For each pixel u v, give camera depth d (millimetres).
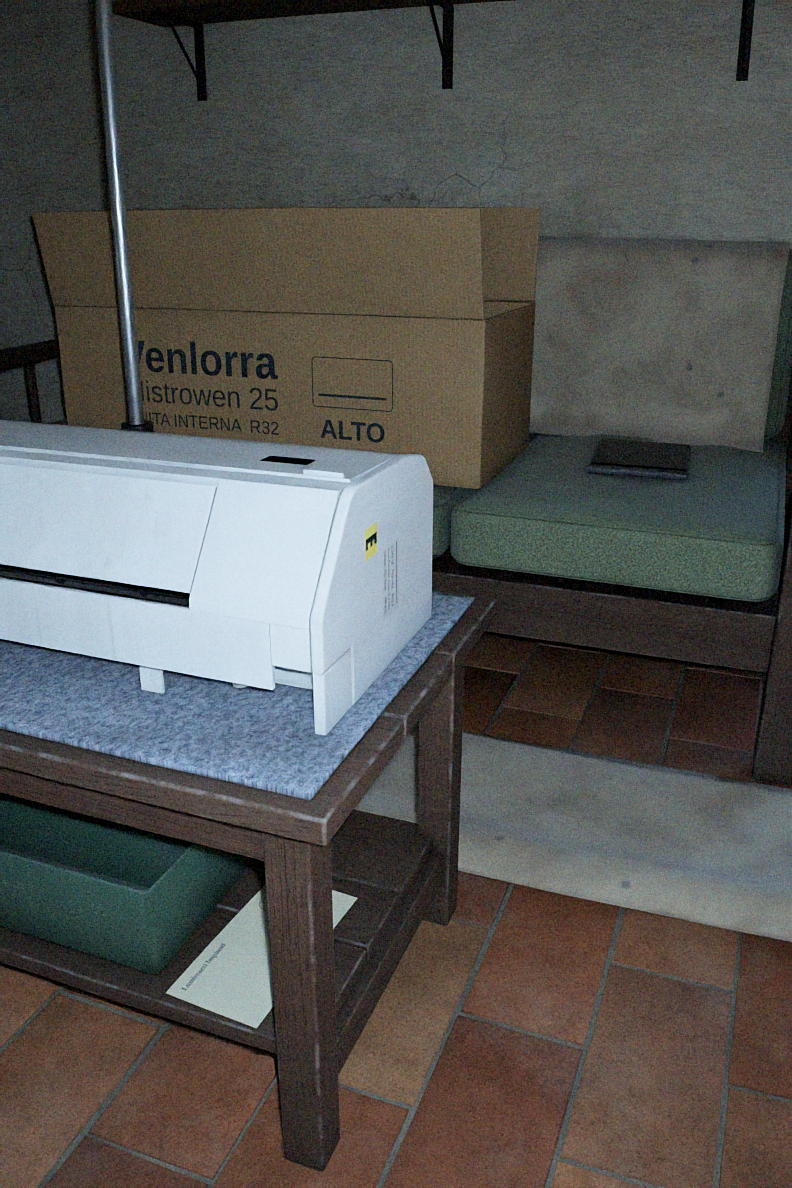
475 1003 1174
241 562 863
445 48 2192
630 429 2137
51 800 921
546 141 2195
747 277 1968
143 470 923
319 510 853
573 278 2096
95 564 910
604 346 2123
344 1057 998
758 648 1570
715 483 1764
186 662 895
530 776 1621
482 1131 1005
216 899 1125
